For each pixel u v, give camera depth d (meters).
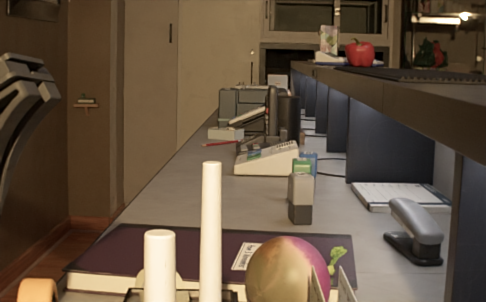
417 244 0.849
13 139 0.429
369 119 1.370
